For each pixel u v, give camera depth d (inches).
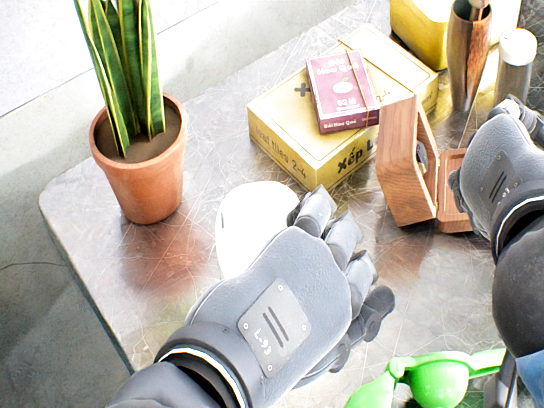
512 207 21.87
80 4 28.62
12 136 40.90
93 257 34.19
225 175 36.61
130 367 31.18
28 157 42.04
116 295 32.91
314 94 35.86
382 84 37.16
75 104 42.24
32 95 40.49
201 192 36.07
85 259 34.16
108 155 33.31
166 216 35.13
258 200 34.69
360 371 30.08
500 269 19.83
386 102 36.41
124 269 33.70
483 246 33.25
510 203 21.92
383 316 22.23
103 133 34.13
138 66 31.81
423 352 30.40
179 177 34.54
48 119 41.69
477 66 36.13
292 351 19.11
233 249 33.14
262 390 17.76
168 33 43.63
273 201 34.60
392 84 37.12
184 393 17.03
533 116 27.23
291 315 19.24
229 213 33.28
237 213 34.31
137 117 33.52
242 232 33.66
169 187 34.10
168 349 17.83
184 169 37.00
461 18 36.61
